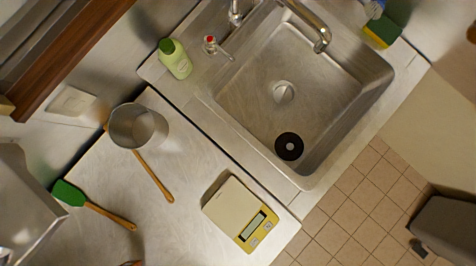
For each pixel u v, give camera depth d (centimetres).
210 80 84.1
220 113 82.7
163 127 76.2
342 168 81.1
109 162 82.2
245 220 76.8
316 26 52.2
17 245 36.5
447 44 73.5
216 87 97.3
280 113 104.9
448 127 103.1
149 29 65.8
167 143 82.4
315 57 106.4
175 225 80.4
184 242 80.0
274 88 106.3
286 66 106.4
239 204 77.2
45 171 73.1
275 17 94.4
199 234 80.1
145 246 80.0
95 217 80.9
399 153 157.8
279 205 80.5
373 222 157.1
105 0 49.6
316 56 106.4
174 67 71.7
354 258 155.6
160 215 80.7
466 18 64.3
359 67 97.0
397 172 159.3
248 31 84.7
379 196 158.3
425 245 155.5
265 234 77.1
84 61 55.2
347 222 157.3
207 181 81.3
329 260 155.7
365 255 155.6
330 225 157.3
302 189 80.5
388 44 80.8
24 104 48.3
